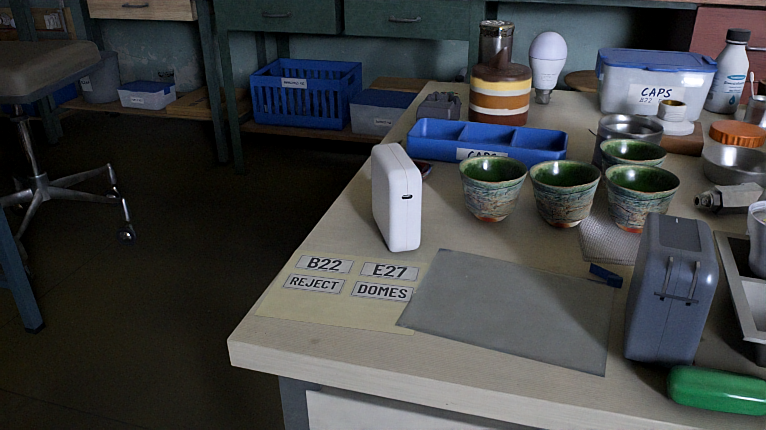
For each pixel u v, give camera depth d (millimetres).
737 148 676
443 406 391
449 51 2641
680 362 369
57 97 3082
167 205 2281
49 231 2105
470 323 434
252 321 438
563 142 713
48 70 1660
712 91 858
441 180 659
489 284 478
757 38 1753
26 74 1572
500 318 439
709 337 416
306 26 2144
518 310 447
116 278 1833
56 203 2307
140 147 2839
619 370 388
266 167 2604
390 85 2567
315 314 445
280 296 466
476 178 588
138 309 1691
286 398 458
